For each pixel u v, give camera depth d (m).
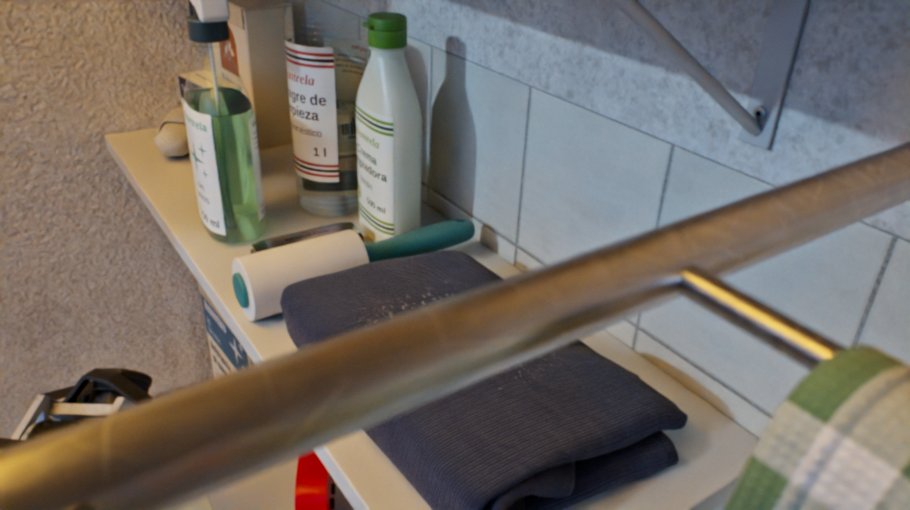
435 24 0.682
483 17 0.619
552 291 0.117
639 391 0.461
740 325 0.123
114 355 1.062
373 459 0.454
